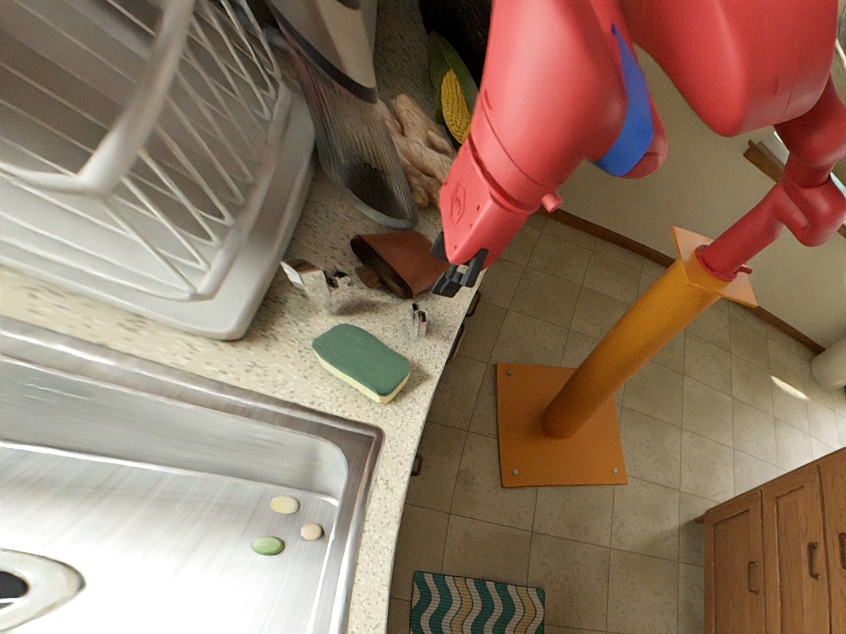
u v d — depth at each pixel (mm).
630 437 1885
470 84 625
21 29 420
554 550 1566
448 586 1289
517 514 1505
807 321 2758
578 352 1810
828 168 600
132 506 458
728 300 2576
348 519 432
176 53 386
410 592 1200
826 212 675
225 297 412
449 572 1304
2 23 399
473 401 1467
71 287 371
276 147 462
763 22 358
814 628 1338
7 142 376
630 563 1750
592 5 305
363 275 477
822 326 2794
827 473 1407
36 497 440
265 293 429
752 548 1616
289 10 408
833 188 655
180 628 449
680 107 1421
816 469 1447
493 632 1353
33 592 427
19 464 443
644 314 1104
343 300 456
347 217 502
